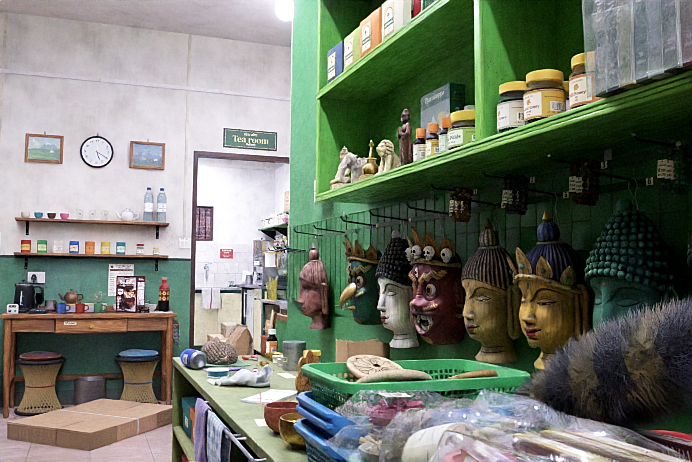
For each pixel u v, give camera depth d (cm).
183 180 569.4
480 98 121.0
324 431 112.0
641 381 73.7
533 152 122.1
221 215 960.1
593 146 115.7
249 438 144.1
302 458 127.0
